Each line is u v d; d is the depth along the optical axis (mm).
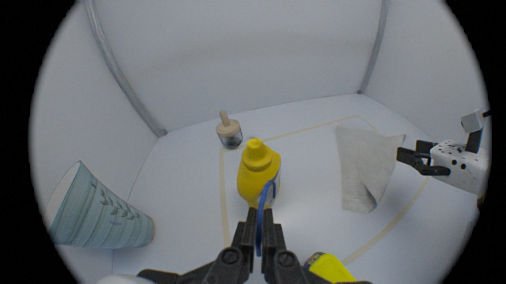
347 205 207
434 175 70
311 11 304
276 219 213
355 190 227
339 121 437
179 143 435
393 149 287
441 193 126
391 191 200
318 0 270
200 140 433
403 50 297
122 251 130
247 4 261
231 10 266
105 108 216
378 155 284
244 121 500
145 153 387
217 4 240
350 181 247
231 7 258
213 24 284
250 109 573
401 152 142
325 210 211
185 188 281
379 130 371
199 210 235
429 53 176
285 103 597
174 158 372
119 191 225
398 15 214
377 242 134
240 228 66
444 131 209
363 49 447
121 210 125
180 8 212
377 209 182
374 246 131
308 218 205
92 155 160
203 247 175
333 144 348
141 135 382
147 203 242
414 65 277
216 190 273
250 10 278
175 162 356
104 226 78
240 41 350
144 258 136
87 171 85
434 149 79
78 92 113
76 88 104
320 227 188
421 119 325
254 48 380
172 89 393
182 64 344
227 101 509
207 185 285
